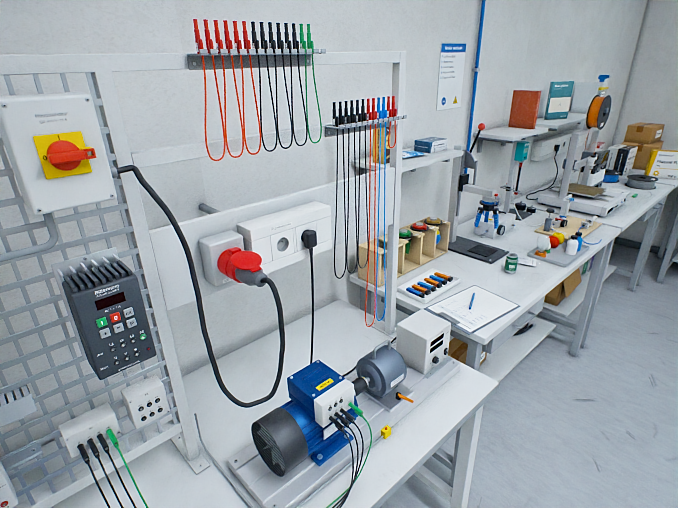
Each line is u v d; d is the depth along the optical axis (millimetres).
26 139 657
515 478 2014
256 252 1054
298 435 1069
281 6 1386
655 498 1911
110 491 1114
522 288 1839
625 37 3600
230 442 1249
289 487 1081
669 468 2047
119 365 836
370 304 2033
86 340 780
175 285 1001
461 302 1736
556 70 2893
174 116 1258
